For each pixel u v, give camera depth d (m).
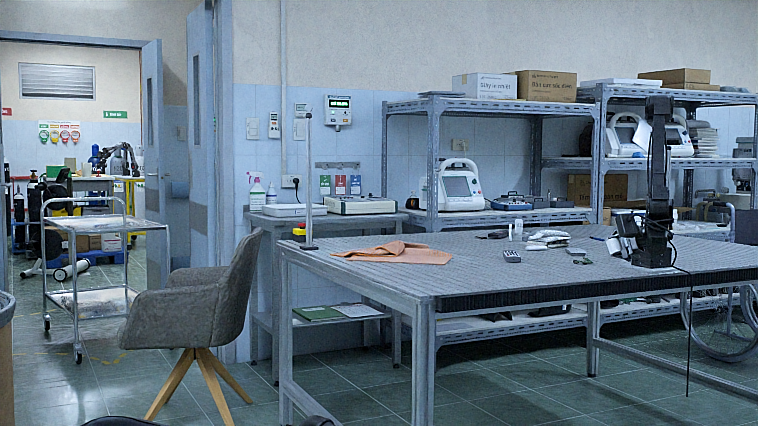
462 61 4.701
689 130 5.229
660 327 5.072
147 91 5.916
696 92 4.768
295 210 3.779
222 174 4.056
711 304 5.000
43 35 5.721
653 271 2.378
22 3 5.647
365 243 3.074
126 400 3.542
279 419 3.212
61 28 5.785
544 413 3.404
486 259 2.652
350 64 4.344
